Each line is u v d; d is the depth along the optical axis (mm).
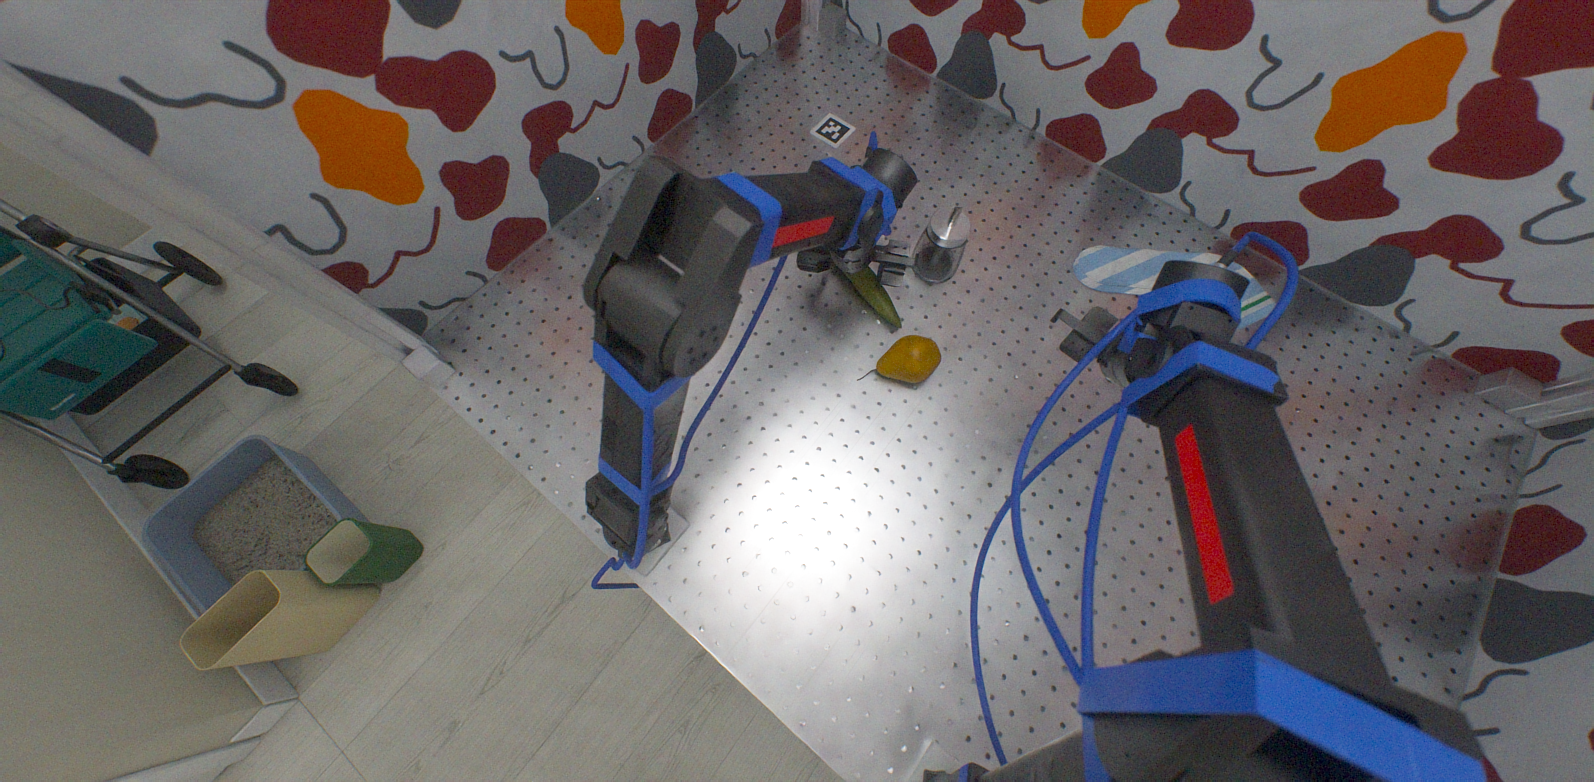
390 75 518
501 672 1369
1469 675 586
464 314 746
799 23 979
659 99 816
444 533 1496
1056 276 779
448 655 1382
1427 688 584
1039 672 586
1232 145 713
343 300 574
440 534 1495
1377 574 629
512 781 1284
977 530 642
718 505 650
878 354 729
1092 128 817
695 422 543
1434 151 591
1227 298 400
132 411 1621
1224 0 610
